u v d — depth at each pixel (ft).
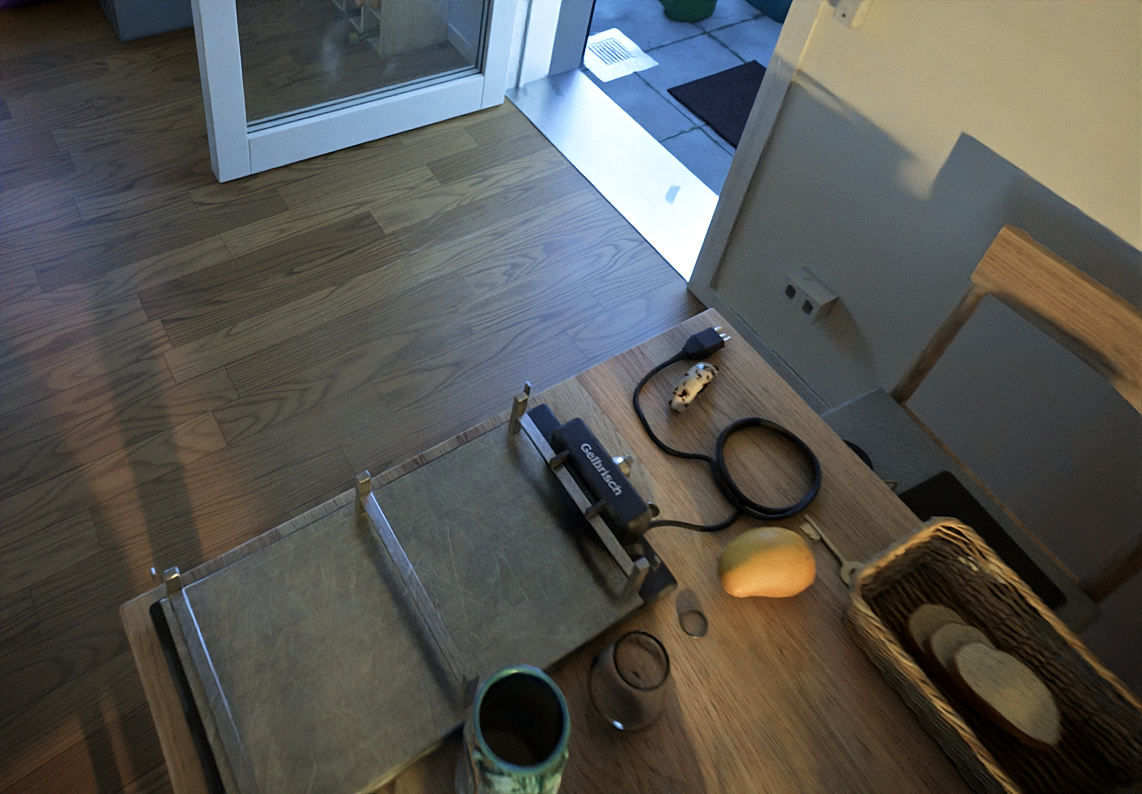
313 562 3.301
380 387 6.818
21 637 5.335
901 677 3.202
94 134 8.555
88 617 5.446
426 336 7.205
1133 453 5.057
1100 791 3.136
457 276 7.699
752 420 3.969
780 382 4.215
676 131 9.500
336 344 7.064
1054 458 5.460
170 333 6.991
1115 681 3.151
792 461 3.915
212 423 6.467
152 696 3.011
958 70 5.270
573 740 3.044
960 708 3.240
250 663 3.035
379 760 2.870
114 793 4.850
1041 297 4.655
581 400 4.024
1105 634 5.545
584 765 2.994
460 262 7.820
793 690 3.234
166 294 7.261
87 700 5.134
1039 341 5.326
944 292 5.773
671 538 3.601
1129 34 4.471
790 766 3.060
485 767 2.549
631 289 7.800
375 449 6.443
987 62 5.112
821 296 6.499
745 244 7.170
